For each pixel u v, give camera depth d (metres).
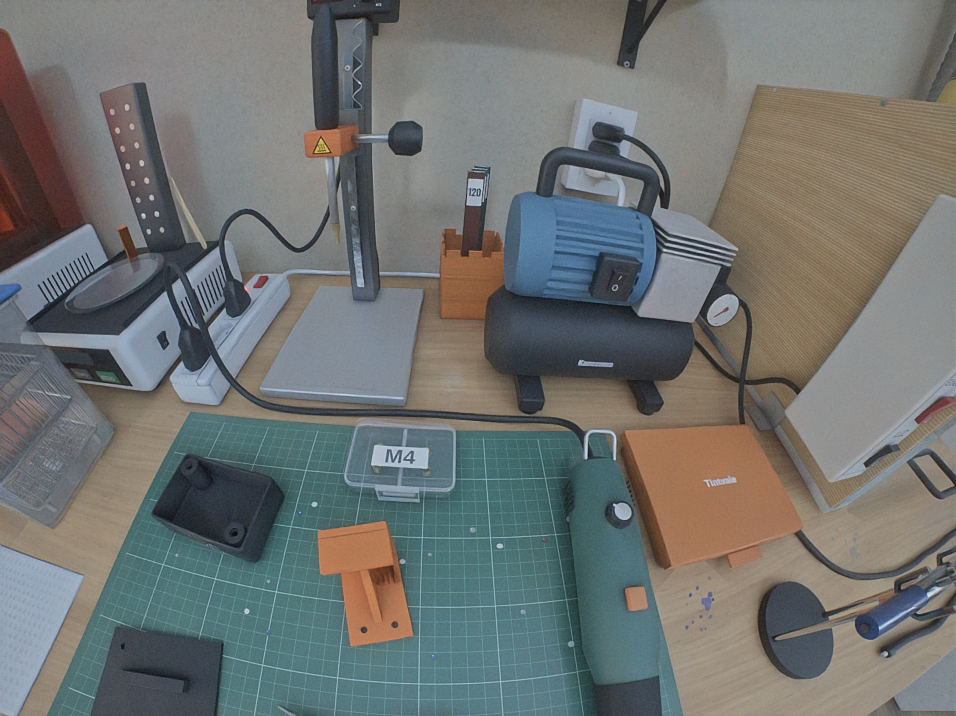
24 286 0.248
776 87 0.276
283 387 0.303
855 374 0.192
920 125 0.136
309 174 0.408
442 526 0.235
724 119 0.350
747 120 0.339
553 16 0.285
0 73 0.200
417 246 0.493
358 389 0.312
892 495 0.253
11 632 0.100
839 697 0.121
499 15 0.286
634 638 0.142
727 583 0.203
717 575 0.209
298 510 0.228
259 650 0.150
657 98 0.344
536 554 0.224
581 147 0.369
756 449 0.278
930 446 0.302
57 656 0.103
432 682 0.154
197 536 0.174
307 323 0.381
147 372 0.267
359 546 0.164
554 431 0.312
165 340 0.292
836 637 0.154
